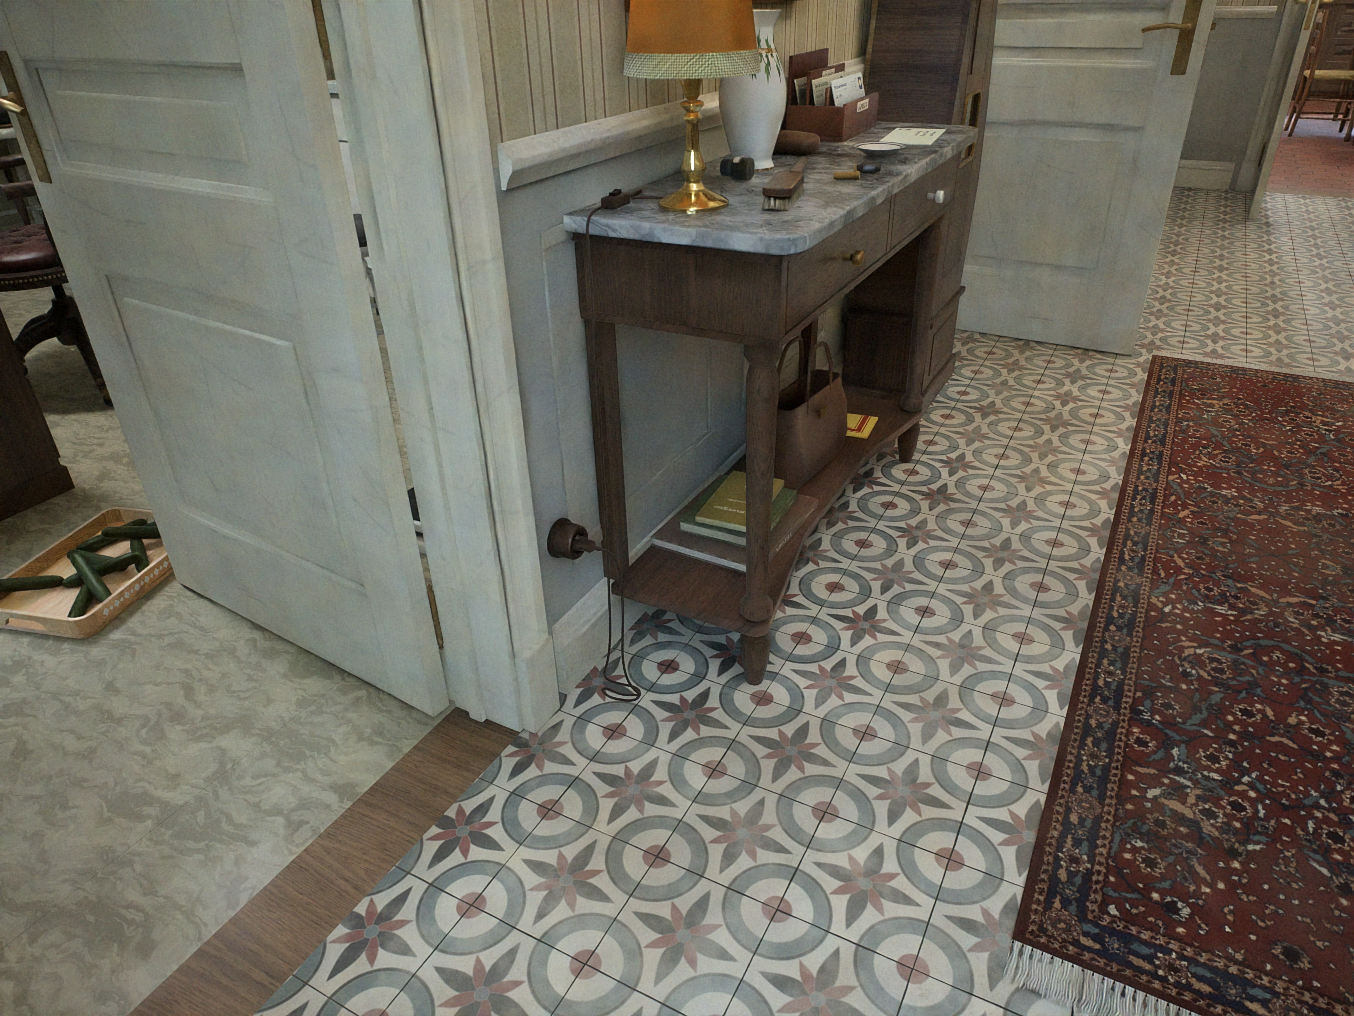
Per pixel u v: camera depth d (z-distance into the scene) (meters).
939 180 1.994
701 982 1.221
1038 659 1.778
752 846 1.411
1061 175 3.009
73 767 1.584
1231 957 1.225
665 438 1.887
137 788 1.540
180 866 1.400
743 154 1.634
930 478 2.424
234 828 1.462
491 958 1.257
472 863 1.394
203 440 1.705
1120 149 2.891
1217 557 2.057
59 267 2.773
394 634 1.609
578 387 1.551
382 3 1.076
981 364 3.120
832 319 2.683
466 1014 1.189
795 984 1.215
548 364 1.458
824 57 2.080
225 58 1.189
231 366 1.531
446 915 1.317
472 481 1.387
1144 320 3.474
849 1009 1.184
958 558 2.091
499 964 1.249
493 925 1.302
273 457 1.586
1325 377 2.941
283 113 1.173
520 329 1.374
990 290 3.287
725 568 1.801
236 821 1.474
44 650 1.870
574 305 1.486
